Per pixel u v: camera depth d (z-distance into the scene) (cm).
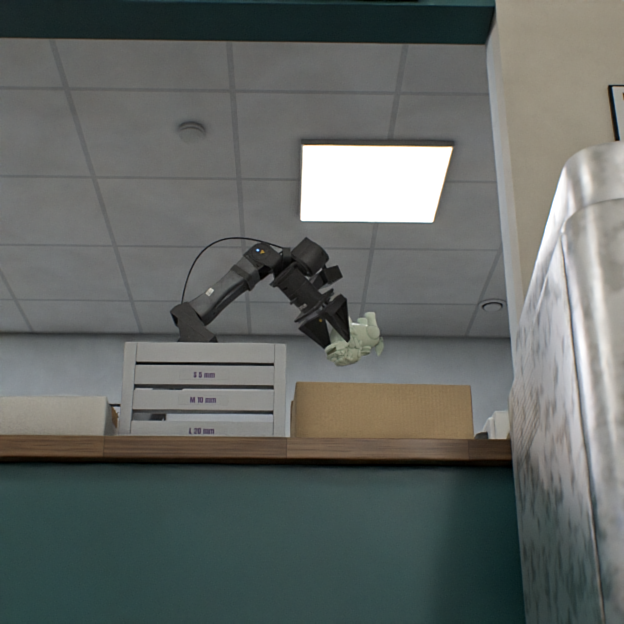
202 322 239.6
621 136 242.9
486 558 177.4
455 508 180.9
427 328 598.5
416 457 181.5
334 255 517.9
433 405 196.7
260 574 175.6
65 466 182.9
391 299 563.6
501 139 251.8
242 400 191.3
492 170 446.9
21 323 594.2
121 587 174.3
